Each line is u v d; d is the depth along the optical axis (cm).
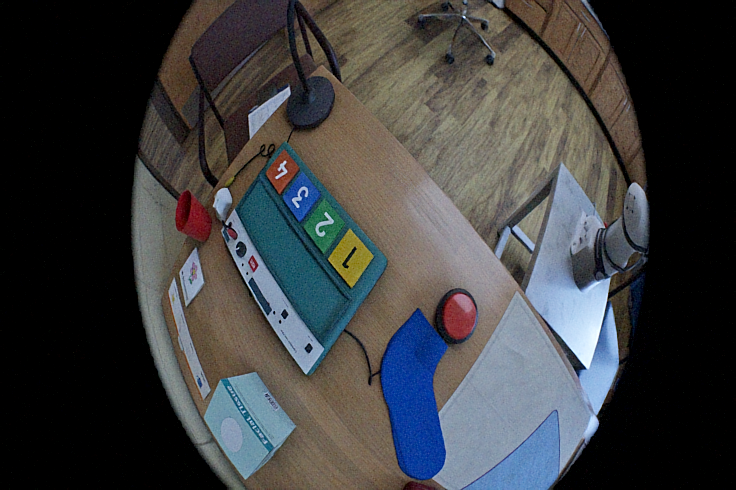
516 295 40.5
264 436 24.4
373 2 174.7
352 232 39.9
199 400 32.3
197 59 56.9
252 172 46.9
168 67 78.2
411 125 138.2
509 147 136.0
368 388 36.8
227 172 47.1
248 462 21.0
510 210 125.3
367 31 162.1
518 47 165.3
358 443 33.9
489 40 164.1
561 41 139.1
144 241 37.7
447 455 33.0
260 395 32.1
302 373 37.0
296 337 35.5
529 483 27.9
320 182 43.3
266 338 38.3
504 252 119.2
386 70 150.0
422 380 36.6
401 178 46.4
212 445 28.1
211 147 137.3
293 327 35.9
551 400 34.2
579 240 55.1
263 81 151.0
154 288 37.1
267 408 31.0
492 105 144.2
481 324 39.5
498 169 131.7
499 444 32.8
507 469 30.5
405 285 41.3
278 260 38.8
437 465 32.1
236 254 38.6
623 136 115.6
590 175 133.9
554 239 58.5
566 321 52.2
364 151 47.9
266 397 33.3
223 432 21.8
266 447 22.7
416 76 148.8
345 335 39.1
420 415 35.1
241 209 41.1
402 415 35.1
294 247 39.5
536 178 131.0
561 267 56.4
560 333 51.4
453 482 31.0
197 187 129.1
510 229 108.2
